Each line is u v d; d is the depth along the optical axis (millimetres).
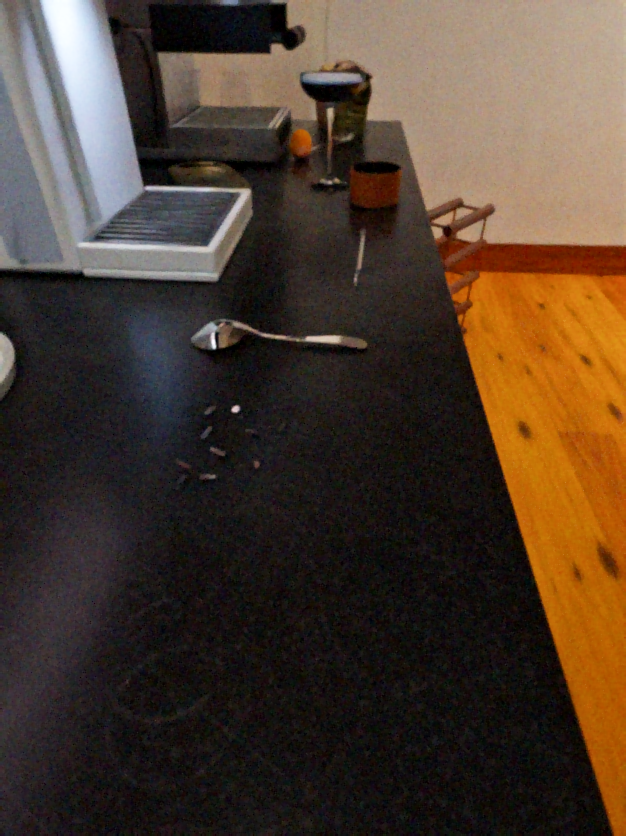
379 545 310
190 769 221
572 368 2022
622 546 1362
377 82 2259
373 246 693
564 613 1213
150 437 388
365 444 381
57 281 605
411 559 302
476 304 2455
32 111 507
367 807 210
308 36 2252
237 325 489
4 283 600
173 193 759
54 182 549
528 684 248
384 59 2205
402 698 242
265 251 679
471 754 225
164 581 291
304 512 330
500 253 2674
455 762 222
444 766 221
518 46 2143
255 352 483
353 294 579
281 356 477
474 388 437
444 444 381
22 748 227
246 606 279
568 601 1237
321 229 745
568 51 2141
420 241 706
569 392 1898
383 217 786
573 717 237
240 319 533
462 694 244
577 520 1430
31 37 499
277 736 230
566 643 1157
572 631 1179
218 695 244
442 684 247
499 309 2414
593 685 1088
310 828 205
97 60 623
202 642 263
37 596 284
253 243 702
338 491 344
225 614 275
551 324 2299
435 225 1763
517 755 225
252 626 270
